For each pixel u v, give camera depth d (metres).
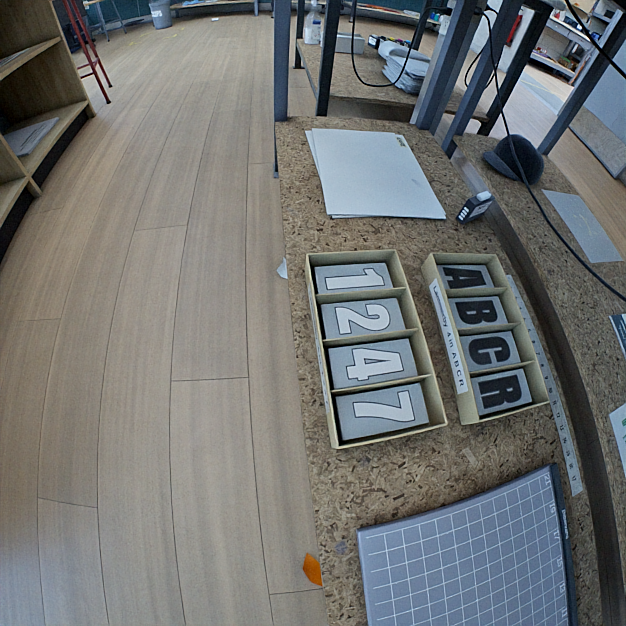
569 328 0.495
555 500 0.313
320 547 0.304
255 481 0.503
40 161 0.811
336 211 0.573
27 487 0.414
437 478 0.354
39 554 0.347
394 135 0.754
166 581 0.381
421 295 0.501
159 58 1.612
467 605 0.243
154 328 0.638
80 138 1.039
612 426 0.389
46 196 0.841
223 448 0.529
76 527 0.400
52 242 0.738
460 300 0.477
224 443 0.534
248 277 0.724
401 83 0.955
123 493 0.456
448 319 0.438
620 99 1.160
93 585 0.344
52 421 0.500
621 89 1.125
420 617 0.239
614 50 0.454
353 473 0.355
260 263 0.747
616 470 0.344
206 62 1.521
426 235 0.574
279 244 0.781
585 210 0.733
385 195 0.611
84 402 0.534
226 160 0.954
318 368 0.425
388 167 0.667
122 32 2.342
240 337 0.647
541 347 0.466
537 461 0.363
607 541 0.409
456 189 0.667
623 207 1.207
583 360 0.459
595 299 0.542
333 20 0.637
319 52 1.164
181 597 0.369
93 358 0.585
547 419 0.399
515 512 0.309
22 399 0.508
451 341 0.429
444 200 0.639
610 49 0.457
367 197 0.602
